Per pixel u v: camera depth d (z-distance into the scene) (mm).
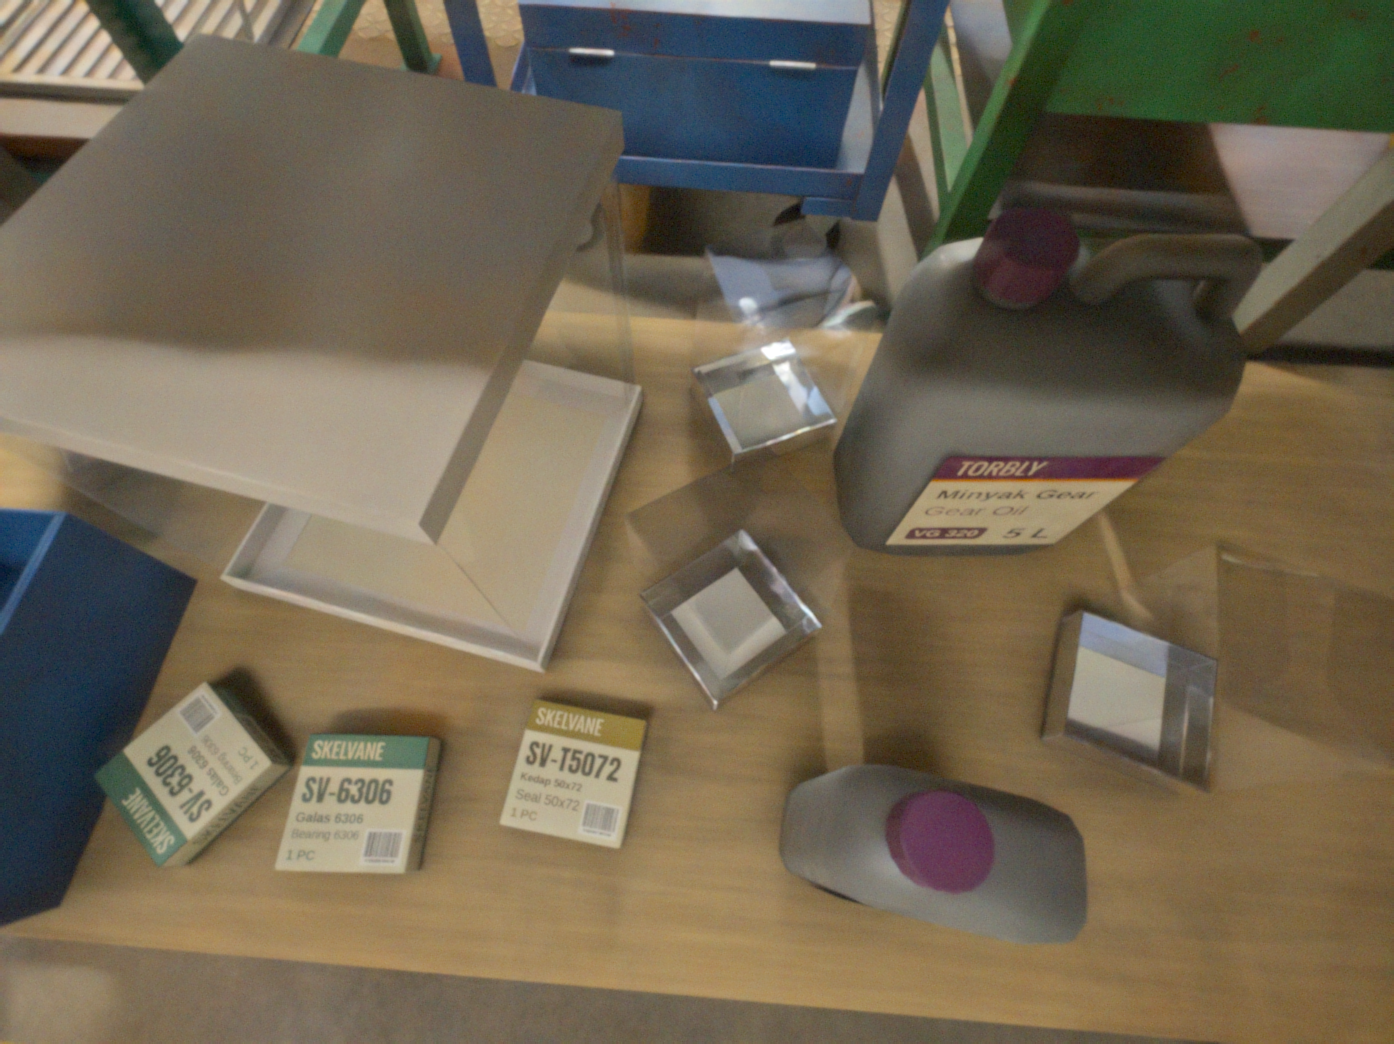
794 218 896
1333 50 595
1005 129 637
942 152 791
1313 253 545
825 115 783
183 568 526
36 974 588
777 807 458
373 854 415
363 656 498
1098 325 344
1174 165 779
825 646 507
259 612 512
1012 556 543
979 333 342
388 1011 581
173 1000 582
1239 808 462
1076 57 616
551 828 433
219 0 895
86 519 544
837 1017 584
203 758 438
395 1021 578
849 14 699
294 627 507
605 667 498
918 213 1030
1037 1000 412
